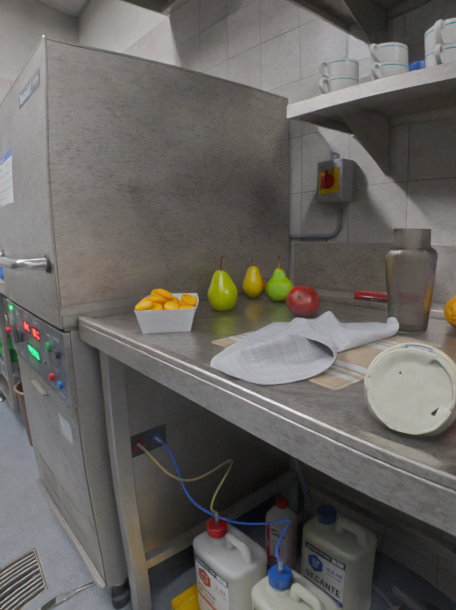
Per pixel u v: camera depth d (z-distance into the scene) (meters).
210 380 0.488
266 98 1.151
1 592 1.170
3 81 2.258
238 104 1.084
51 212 0.792
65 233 0.816
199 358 0.583
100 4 2.209
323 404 0.424
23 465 1.714
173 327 0.734
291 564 1.139
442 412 0.334
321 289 1.221
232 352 0.561
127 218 0.904
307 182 1.247
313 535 0.997
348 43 1.065
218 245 1.092
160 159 0.944
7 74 2.267
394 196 1.038
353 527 0.959
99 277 0.876
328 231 1.210
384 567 1.138
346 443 0.341
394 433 0.360
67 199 0.810
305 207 1.266
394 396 0.360
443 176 0.935
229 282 0.907
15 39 2.276
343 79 0.872
